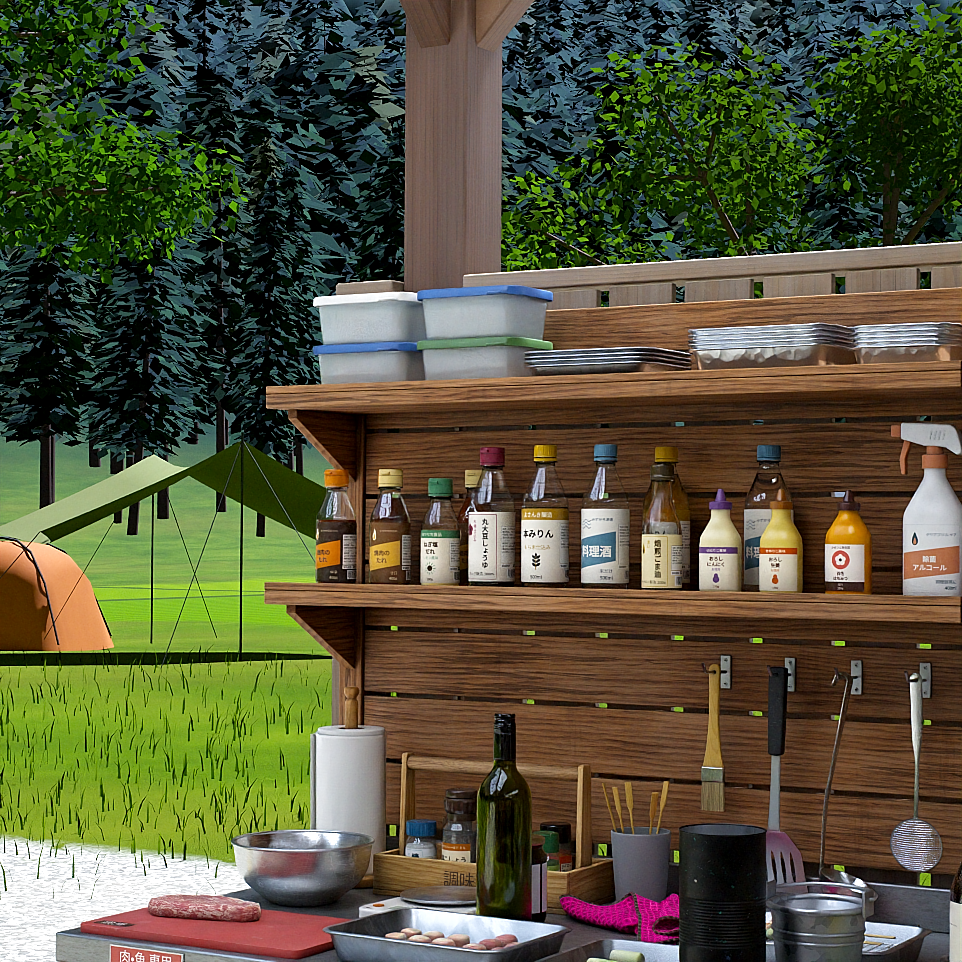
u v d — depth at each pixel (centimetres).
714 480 312.2
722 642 311.0
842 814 300.8
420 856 317.3
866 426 300.4
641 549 318.1
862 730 299.6
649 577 299.2
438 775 335.5
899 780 296.6
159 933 280.6
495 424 331.6
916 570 283.5
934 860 293.8
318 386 323.7
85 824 1008.5
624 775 323.9
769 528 290.7
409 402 315.1
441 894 301.5
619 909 297.3
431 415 337.7
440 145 346.1
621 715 319.1
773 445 300.4
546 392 303.2
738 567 294.4
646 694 317.1
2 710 1514.6
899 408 298.0
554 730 325.0
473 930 278.8
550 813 325.0
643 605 294.5
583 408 323.7
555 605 301.6
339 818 325.9
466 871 310.8
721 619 311.1
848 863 300.2
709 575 294.8
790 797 304.9
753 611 286.0
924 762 294.9
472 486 324.9
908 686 296.3
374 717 341.9
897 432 287.1
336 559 326.0
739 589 294.6
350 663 342.5
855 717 305.1
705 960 241.7
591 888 308.5
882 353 283.4
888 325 282.3
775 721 300.4
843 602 279.6
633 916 288.8
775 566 289.4
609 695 320.3
